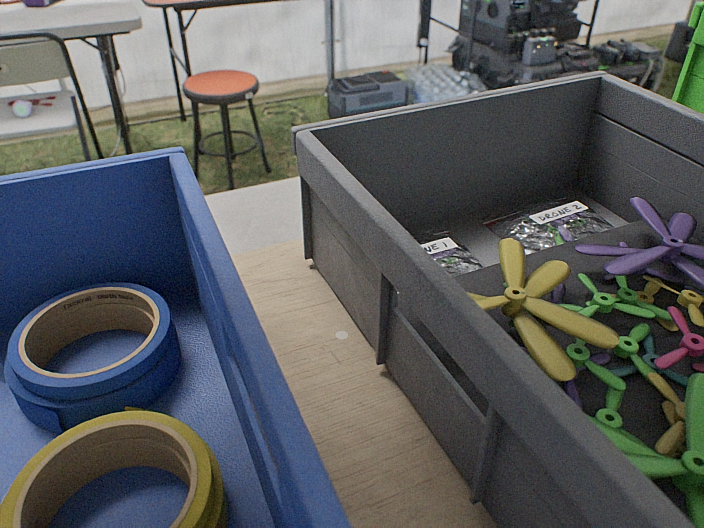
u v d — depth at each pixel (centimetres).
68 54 205.0
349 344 42.7
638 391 34.8
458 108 48.1
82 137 224.9
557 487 25.3
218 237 32.2
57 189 38.5
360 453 35.3
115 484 32.8
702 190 46.7
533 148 54.2
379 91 320.4
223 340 33.4
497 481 30.0
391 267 33.4
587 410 33.7
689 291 39.7
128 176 39.9
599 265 44.7
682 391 34.8
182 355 40.7
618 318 39.9
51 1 249.9
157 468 33.6
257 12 330.4
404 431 36.6
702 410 30.2
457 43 366.1
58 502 31.4
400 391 39.2
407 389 37.9
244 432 34.6
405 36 374.9
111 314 41.8
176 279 45.9
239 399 32.7
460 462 33.4
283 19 338.3
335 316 45.1
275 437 22.5
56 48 201.3
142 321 41.5
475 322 26.9
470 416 30.9
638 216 53.0
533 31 327.5
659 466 27.6
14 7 246.3
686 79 57.0
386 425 37.0
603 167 55.3
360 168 47.3
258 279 48.7
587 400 34.3
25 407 35.2
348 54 366.0
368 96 320.1
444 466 34.7
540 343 35.2
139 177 40.2
